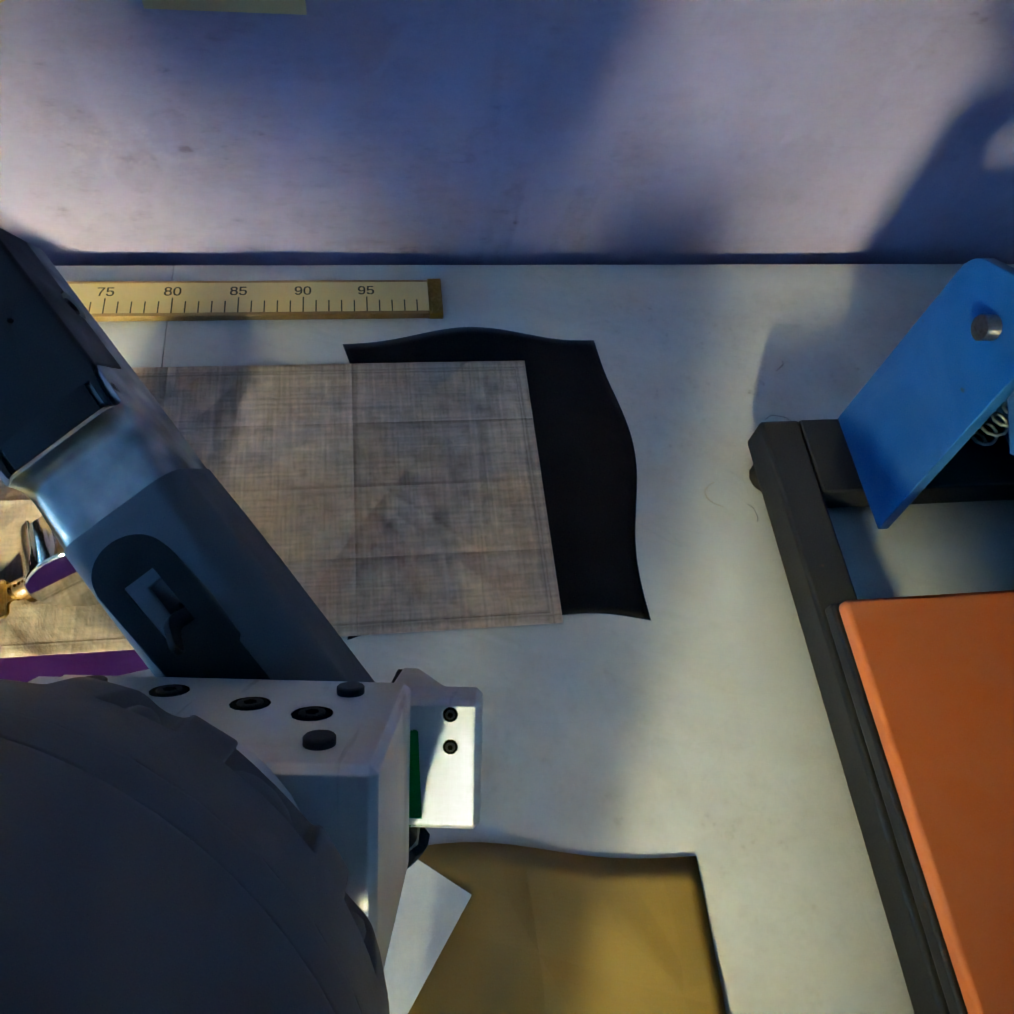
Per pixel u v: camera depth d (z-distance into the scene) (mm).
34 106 541
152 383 590
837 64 573
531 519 566
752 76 575
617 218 677
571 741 496
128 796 75
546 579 545
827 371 661
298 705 169
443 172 620
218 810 84
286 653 214
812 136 625
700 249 718
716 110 596
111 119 554
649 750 498
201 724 102
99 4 489
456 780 194
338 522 550
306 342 623
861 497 568
